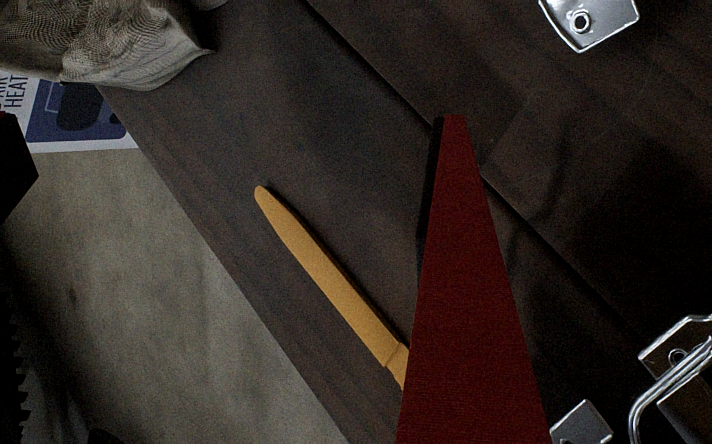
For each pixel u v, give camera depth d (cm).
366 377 35.9
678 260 25.3
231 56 40.2
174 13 40.4
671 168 25.3
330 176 36.1
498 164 29.8
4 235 301.2
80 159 253.3
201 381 218.4
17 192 15.5
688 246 25.0
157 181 223.3
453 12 30.5
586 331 27.8
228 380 209.5
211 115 41.9
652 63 25.3
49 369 285.9
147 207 228.4
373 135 34.0
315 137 36.5
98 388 261.1
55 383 283.6
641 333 26.4
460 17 30.3
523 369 8.9
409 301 33.6
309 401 187.5
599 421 27.5
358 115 34.5
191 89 42.9
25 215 286.3
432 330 9.5
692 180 24.9
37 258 283.1
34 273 286.2
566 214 28.0
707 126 24.4
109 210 243.8
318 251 36.6
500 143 29.6
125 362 246.8
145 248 231.5
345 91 34.9
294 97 37.2
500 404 8.5
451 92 30.9
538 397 8.6
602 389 27.6
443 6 30.8
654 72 25.3
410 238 33.2
